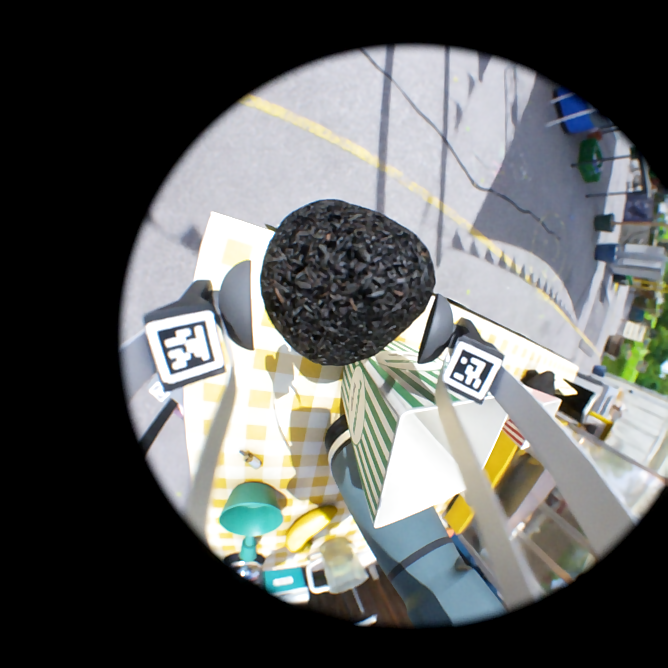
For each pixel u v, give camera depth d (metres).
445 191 1.009
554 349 2.350
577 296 2.316
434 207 1.009
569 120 1.224
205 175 0.501
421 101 0.773
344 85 0.600
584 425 0.690
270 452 0.226
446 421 0.052
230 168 0.539
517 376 0.480
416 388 0.122
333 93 0.597
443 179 0.980
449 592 0.098
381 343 0.105
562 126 1.308
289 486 0.254
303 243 0.076
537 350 0.497
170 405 0.510
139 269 0.466
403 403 0.100
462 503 0.497
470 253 1.222
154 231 0.463
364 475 0.136
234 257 0.156
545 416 0.054
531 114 1.121
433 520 0.155
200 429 0.174
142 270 0.474
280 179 0.646
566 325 2.354
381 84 0.662
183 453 0.700
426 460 0.183
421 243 0.091
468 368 0.079
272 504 0.202
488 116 0.970
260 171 0.599
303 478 0.262
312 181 0.706
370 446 0.127
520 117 1.083
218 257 0.149
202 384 0.168
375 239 0.076
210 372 0.051
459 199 1.066
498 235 1.297
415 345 0.291
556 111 1.242
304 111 0.581
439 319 0.091
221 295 0.062
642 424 3.579
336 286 0.077
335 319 0.083
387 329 0.094
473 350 0.078
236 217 0.613
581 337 2.860
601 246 2.223
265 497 0.204
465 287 1.283
